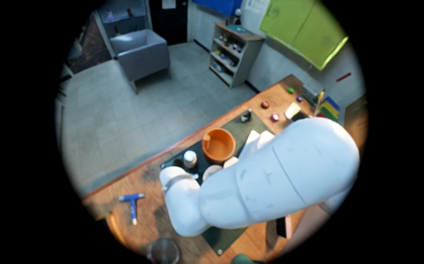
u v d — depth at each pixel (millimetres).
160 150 1304
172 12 2122
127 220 302
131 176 390
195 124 1584
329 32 807
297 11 926
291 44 1174
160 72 2086
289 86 936
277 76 1679
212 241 312
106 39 1713
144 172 409
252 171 106
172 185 203
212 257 282
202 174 443
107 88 1674
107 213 286
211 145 513
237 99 1998
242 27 1682
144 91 1764
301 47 1101
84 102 1444
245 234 337
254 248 309
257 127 620
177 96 1814
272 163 96
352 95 864
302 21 944
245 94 2111
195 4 2258
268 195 87
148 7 1777
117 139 1266
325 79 1144
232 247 317
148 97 1710
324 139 72
